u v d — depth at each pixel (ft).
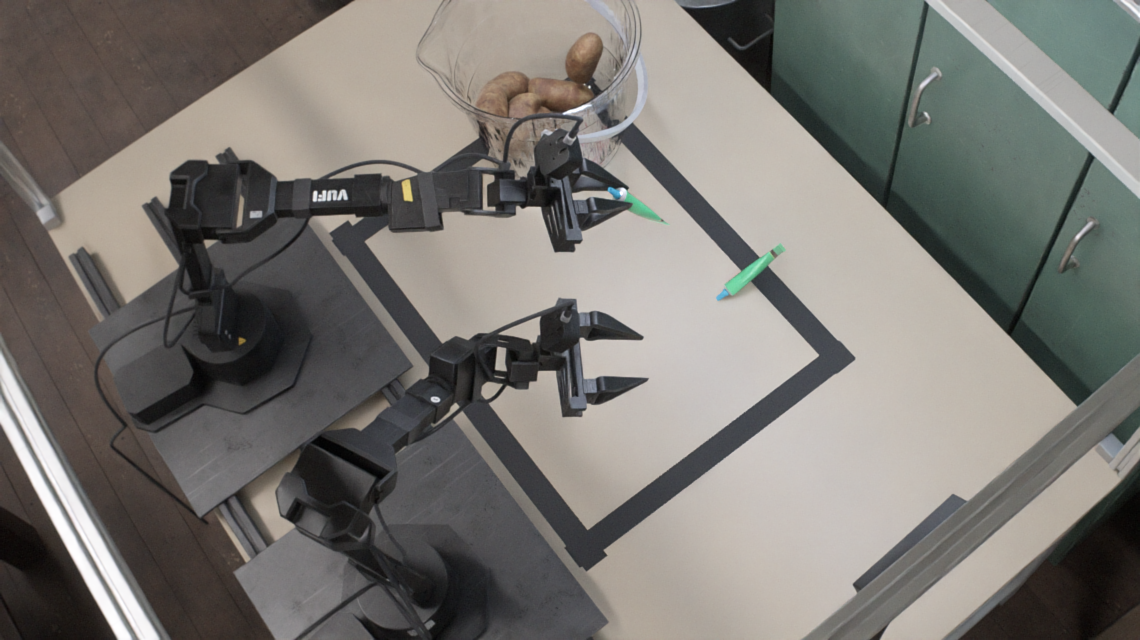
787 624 5.643
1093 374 6.303
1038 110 5.335
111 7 10.625
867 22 6.075
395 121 6.803
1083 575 8.395
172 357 5.916
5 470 8.831
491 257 6.442
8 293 9.448
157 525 8.649
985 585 5.696
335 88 6.907
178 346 5.939
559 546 5.811
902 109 6.323
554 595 5.595
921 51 5.831
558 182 5.055
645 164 6.654
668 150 6.688
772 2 8.895
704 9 8.382
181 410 5.960
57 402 9.052
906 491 5.890
